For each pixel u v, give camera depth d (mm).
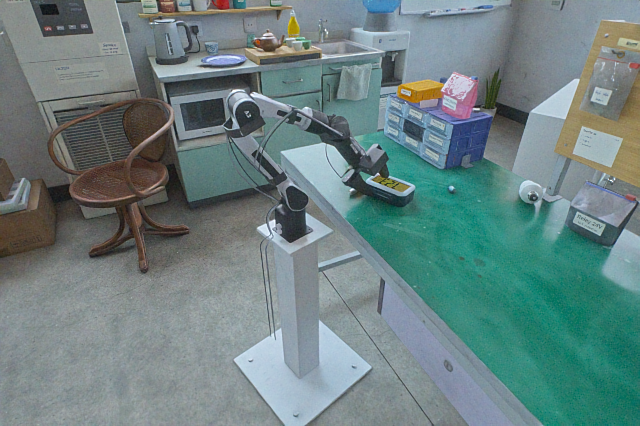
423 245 927
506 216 1028
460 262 874
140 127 2050
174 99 2122
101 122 2165
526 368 647
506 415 636
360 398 1398
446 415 1343
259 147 924
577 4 3012
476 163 1295
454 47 3353
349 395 1408
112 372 1495
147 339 1624
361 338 1619
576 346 682
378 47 2625
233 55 2265
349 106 2527
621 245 920
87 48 1952
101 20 1920
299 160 1326
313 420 1332
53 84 1966
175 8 2310
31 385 1452
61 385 1451
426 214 1039
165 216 2407
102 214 2410
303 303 1252
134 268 2001
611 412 583
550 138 1706
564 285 810
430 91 1357
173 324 1690
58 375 1486
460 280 825
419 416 1341
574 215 959
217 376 1477
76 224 2342
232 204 2519
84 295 1842
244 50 2503
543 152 1749
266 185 2635
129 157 1635
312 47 2329
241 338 1624
